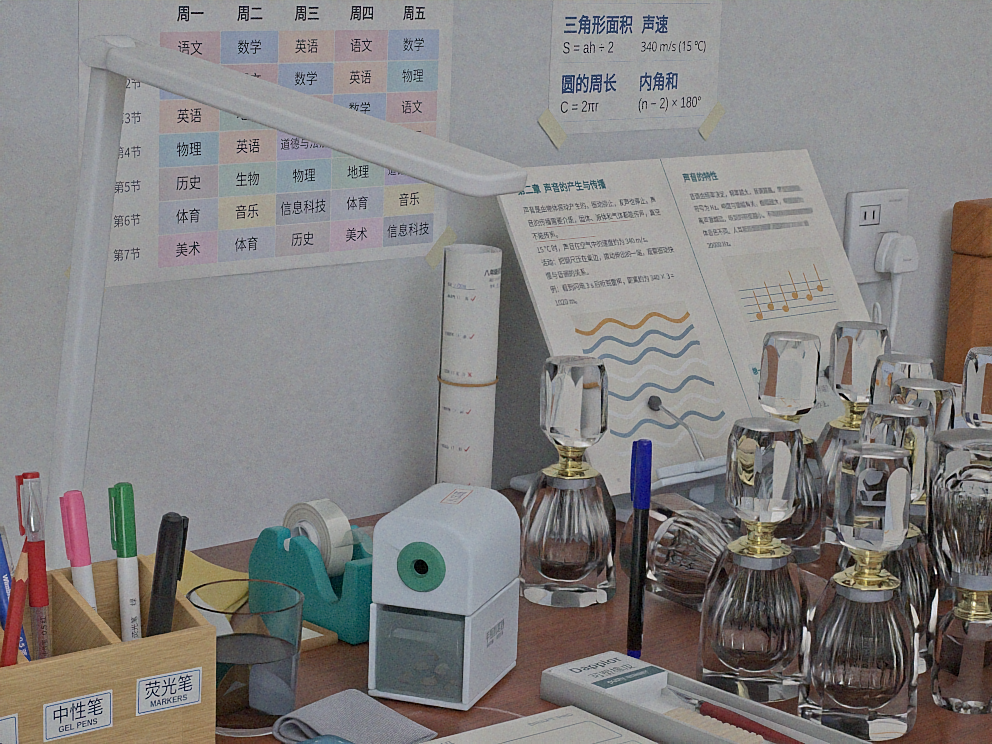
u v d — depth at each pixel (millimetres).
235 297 1592
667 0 1843
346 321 1666
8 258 1459
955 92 2139
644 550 1366
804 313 1834
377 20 1636
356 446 1694
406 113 1670
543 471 1489
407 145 1160
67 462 1345
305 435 1658
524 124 1757
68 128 1474
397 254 1688
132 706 1149
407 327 1709
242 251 1588
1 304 1462
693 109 1887
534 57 1752
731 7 1900
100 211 1307
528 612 1470
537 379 1815
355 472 1698
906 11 2066
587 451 1624
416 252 1701
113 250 1513
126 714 1147
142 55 1257
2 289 1460
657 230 1758
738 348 1767
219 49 1545
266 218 1597
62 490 1350
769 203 1857
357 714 1235
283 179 1602
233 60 1554
